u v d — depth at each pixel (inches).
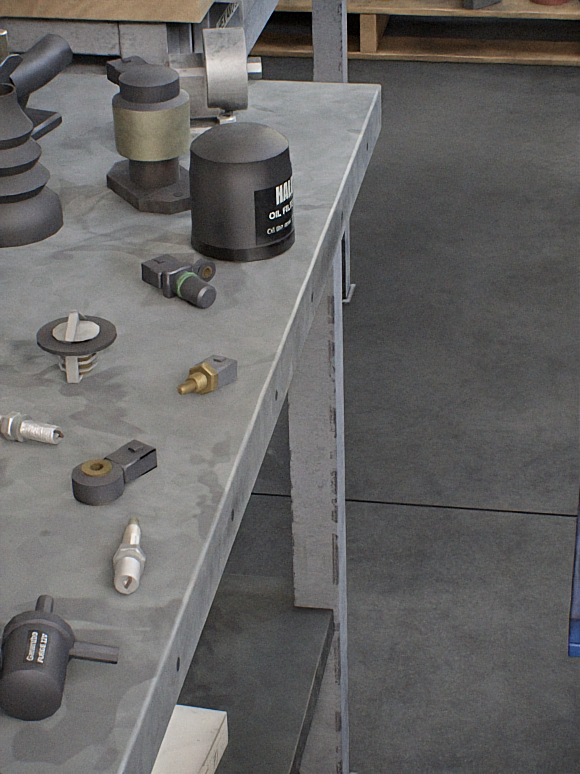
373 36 168.08
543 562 100.15
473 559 100.56
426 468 108.66
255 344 52.55
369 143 67.94
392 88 162.76
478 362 119.56
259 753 70.91
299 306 54.84
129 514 45.17
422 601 97.37
